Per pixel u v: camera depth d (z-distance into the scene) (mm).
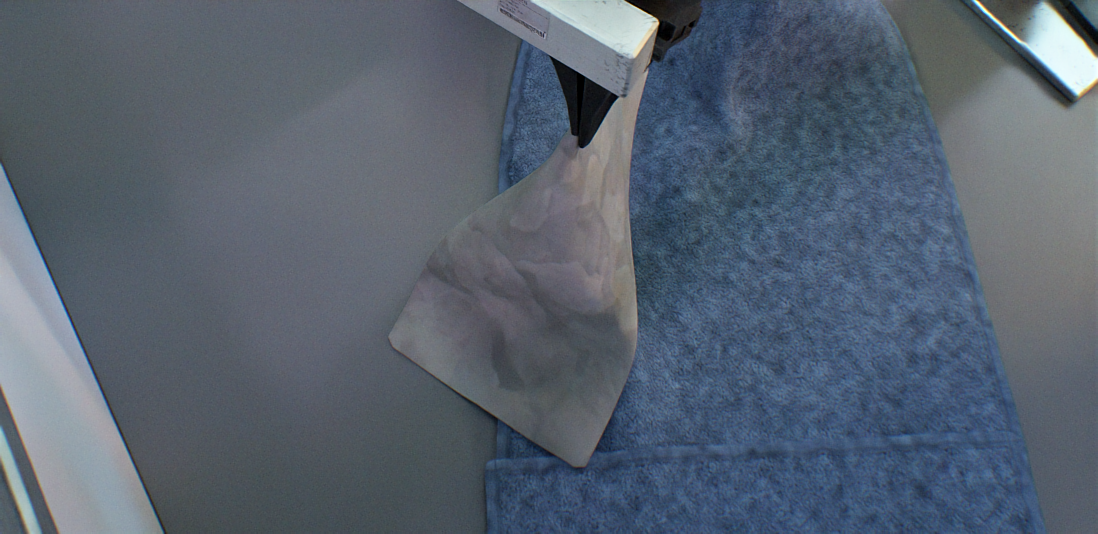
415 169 808
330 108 837
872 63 836
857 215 780
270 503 683
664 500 669
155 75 854
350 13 884
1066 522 673
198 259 771
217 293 757
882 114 825
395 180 803
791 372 720
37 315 604
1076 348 731
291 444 702
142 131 827
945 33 869
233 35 874
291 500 684
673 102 830
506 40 869
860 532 663
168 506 682
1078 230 777
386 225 784
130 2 892
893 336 732
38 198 798
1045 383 719
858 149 809
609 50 427
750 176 797
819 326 737
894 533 662
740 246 768
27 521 171
